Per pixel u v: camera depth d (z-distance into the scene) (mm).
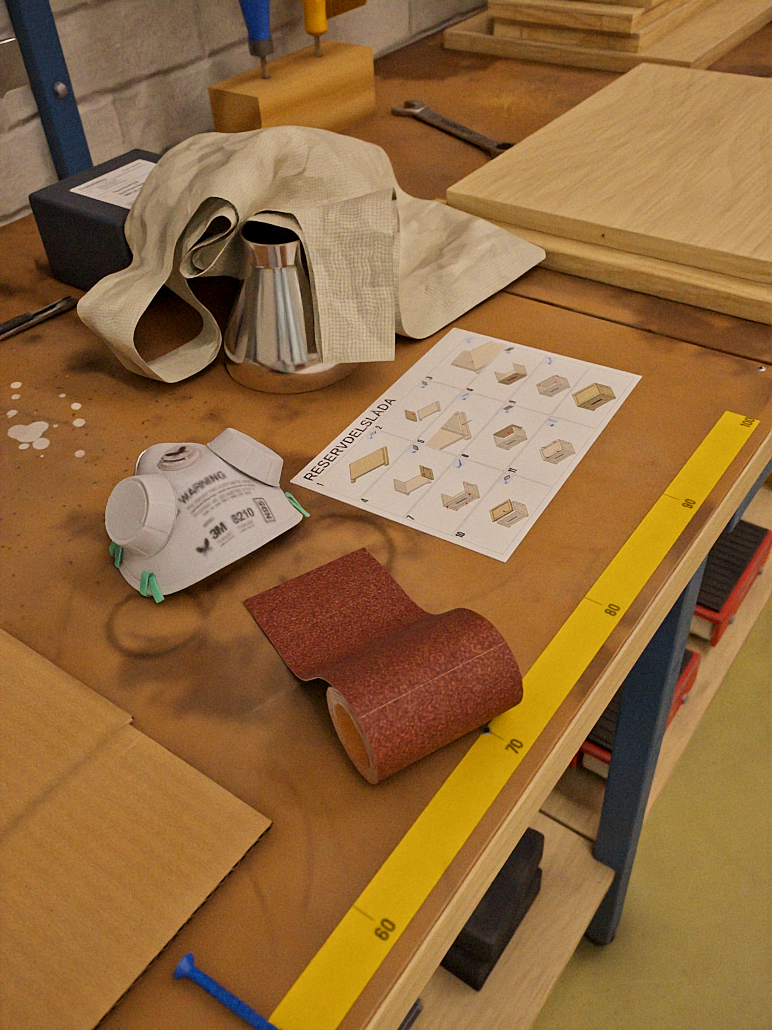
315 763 416
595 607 478
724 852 1321
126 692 452
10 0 813
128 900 365
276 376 634
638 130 884
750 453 567
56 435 620
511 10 1174
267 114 937
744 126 875
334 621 479
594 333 683
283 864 380
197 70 1015
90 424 628
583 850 1121
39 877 374
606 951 1226
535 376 643
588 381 635
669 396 617
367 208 601
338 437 601
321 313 603
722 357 649
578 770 1204
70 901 366
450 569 505
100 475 585
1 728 431
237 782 411
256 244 600
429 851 381
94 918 360
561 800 1172
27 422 634
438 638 407
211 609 491
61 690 446
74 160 906
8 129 864
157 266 648
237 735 430
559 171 820
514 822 404
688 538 513
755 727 1475
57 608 498
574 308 713
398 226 652
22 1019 334
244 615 487
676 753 1216
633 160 829
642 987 1191
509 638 465
